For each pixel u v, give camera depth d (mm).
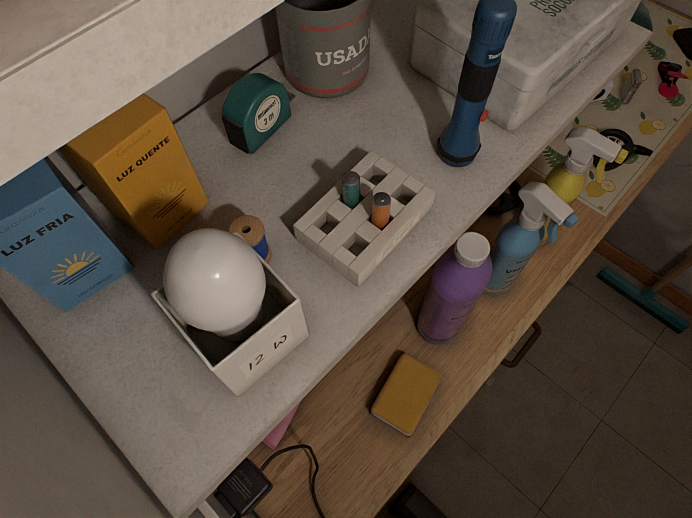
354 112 504
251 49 535
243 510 470
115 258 400
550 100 508
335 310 404
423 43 493
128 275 422
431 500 1397
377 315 404
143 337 396
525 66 427
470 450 1457
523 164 471
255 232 389
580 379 1550
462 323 682
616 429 1479
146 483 347
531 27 449
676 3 1082
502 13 334
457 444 1465
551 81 467
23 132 90
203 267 271
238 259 282
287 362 385
